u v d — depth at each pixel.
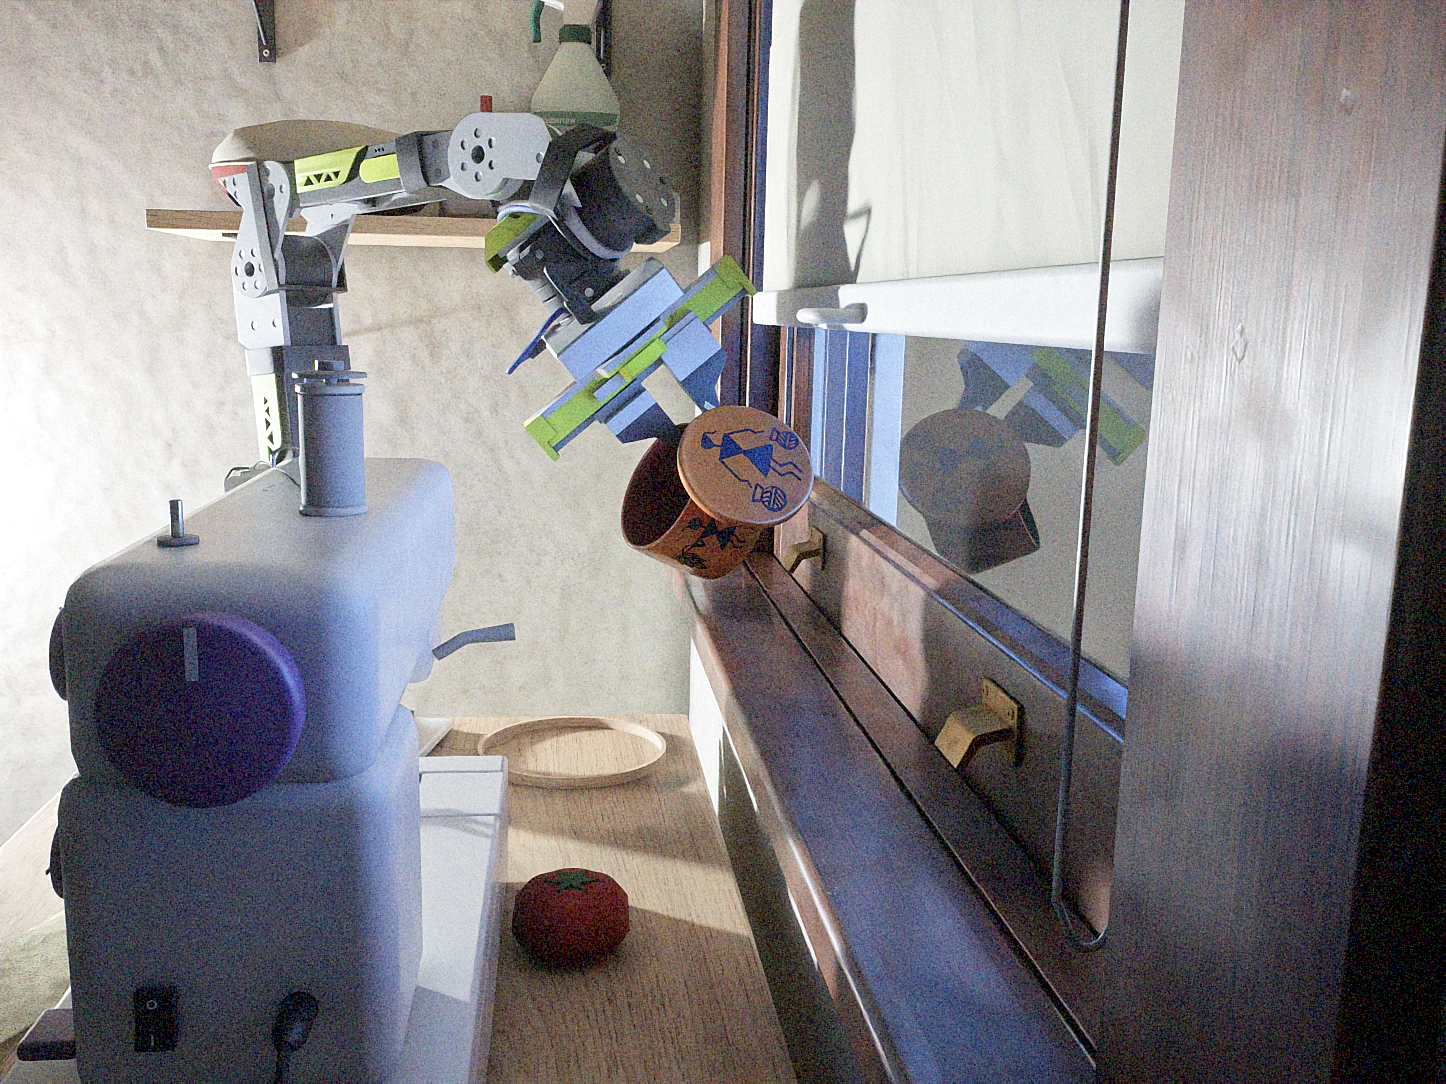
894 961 0.419
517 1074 0.651
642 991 0.733
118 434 1.436
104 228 1.395
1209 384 0.268
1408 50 0.204
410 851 0.526
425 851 0.711
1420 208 0.202
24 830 0.935
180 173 1.393
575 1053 0.671
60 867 0.491
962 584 0.639
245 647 0.427
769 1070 0.659
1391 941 0.220
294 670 0.441
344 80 1.394
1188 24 0.277
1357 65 0.218
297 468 0.725
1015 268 0.470
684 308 0.896
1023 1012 0.390
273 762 0.435
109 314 1.412
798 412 1.067
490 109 1.366
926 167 0.586
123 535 1.457
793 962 0.859
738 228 1.094
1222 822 0.262
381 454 1.472
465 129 0.858
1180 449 0.281
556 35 1.410
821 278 0.825
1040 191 0.446
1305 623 0.233
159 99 1.377
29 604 1.459
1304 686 0.233
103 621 0.442
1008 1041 0.374
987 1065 0.362
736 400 1.121
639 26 1.418
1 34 1.349
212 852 0.461
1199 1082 0.272
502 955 0.771
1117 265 0.366
